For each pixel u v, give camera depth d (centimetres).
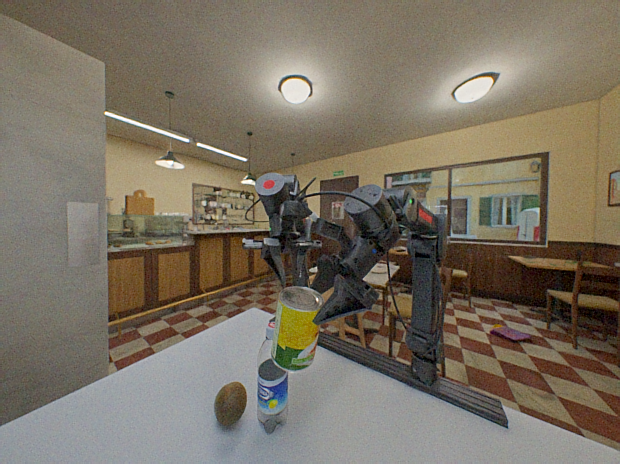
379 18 149.8
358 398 48.0
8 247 77.1
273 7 142.7
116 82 220.8
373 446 37.7
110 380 52.9
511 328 207.6
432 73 204.0
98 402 46.4
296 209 32.7
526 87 223.7
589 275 248.0
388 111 273.7
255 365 58.8
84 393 48.8
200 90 233.1
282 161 500.0
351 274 29.0
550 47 173.1
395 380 53.6
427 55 182.3
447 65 193.6
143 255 220.0
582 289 251.5
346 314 26.6
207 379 53.4
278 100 251.0
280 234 37.3
